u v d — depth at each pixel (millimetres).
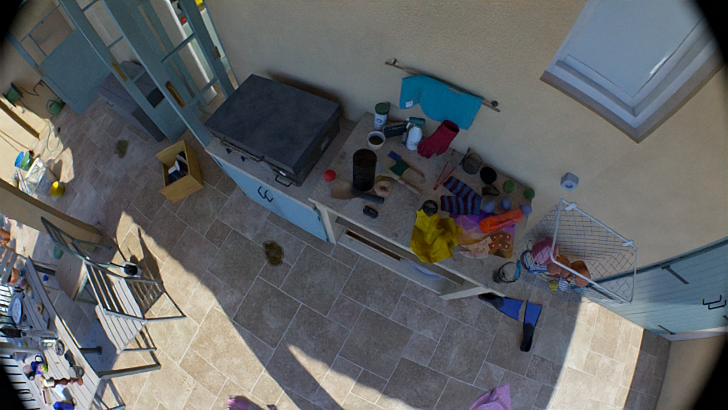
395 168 1272
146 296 1843
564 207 1240
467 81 977
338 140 1545
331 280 1970
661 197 773
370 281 1971
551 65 786
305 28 1117
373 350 1770
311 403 1602
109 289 1223
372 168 1099
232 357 1708
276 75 1547
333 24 1034
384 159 1335
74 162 2394
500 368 1690
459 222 1208
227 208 2181
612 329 1736
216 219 2140
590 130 812
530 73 792
